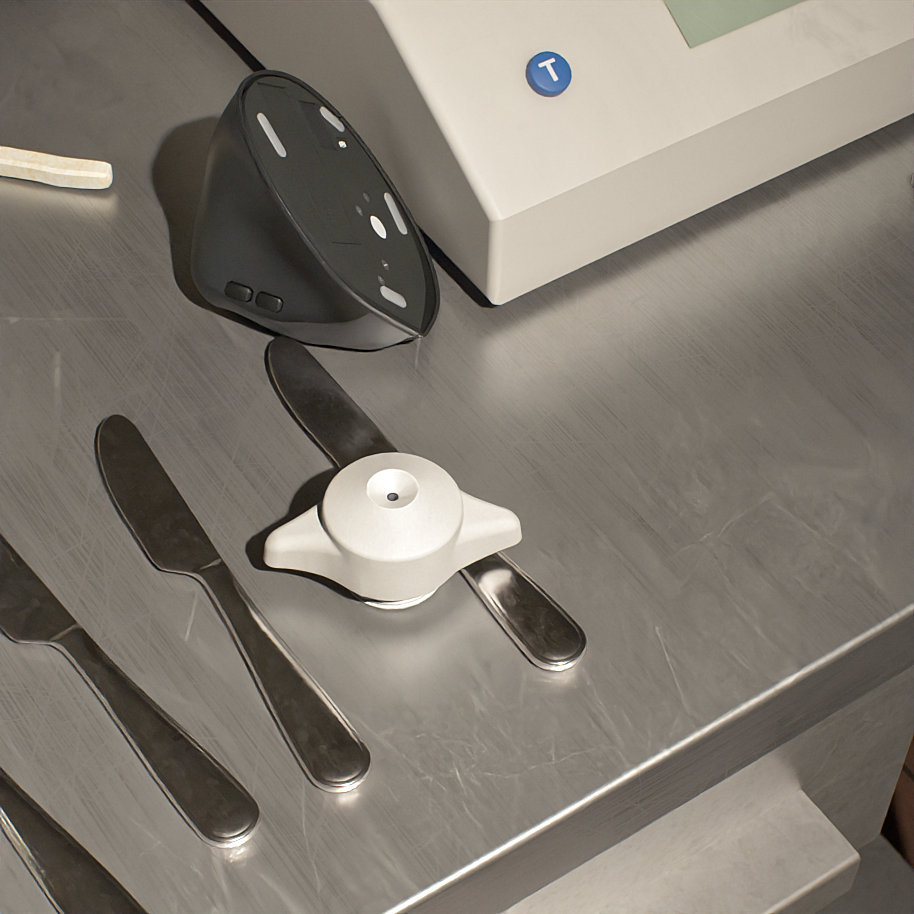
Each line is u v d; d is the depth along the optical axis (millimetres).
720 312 767
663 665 665
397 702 655
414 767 639
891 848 1368
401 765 640
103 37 867
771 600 682
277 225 712
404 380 743
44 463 716
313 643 669
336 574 666
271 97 725
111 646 667
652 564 691
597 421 732
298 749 637
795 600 682
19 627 665
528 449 723
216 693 656
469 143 727
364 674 661
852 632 674
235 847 620
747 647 670
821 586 686
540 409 735
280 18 804
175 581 684
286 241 716
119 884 605
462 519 663
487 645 669
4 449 719
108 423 720
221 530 698
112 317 761
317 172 727
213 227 737
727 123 763
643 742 646
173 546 687
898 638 688
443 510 658
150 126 830
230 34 869
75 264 779
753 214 802
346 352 751
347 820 627
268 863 617
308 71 802
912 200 809
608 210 756
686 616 678
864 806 816
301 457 719
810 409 737
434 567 658
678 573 689
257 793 632
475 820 627
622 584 686
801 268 783
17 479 711
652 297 772
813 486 714
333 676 661
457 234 753
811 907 750
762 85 769
